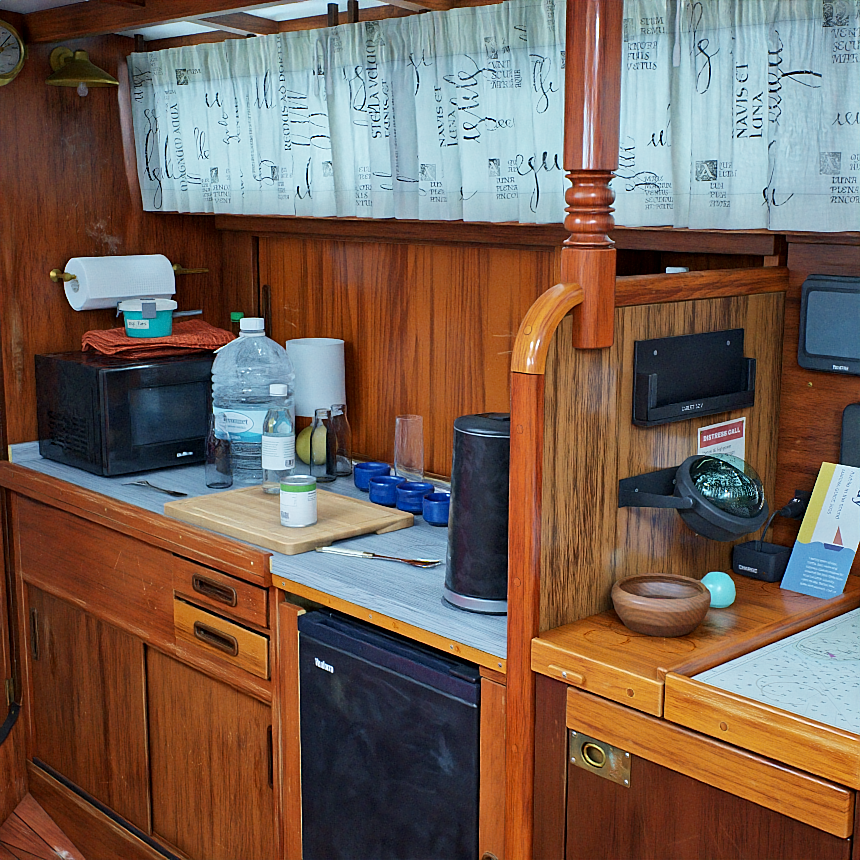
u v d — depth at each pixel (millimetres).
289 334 3160
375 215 2440
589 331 1741
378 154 2412
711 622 1839
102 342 2870
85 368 2792
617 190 2029
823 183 1756
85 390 2804
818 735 1442
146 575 2578
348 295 2974
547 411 1743
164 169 2962
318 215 2572
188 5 2381
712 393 1985
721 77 1859
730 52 1840
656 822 1647
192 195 2899
